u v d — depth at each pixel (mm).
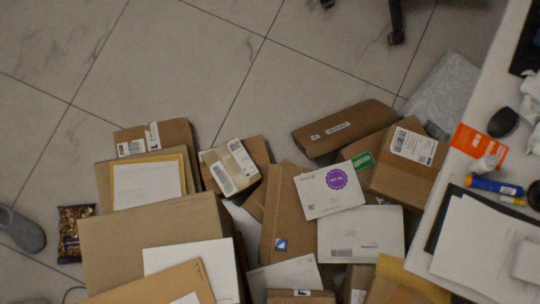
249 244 2126
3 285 2078
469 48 2316
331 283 2099
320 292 1649
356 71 2286
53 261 2100
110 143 2203
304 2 2349
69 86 2251
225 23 2323
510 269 1403
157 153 1977
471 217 1430
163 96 2249
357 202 1916
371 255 1877
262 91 2260
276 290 1647
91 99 2241
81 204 2128
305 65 2288
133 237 1403
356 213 1914
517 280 1398
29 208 2142
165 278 1369
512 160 1476
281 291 1643
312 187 1941
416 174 1862
